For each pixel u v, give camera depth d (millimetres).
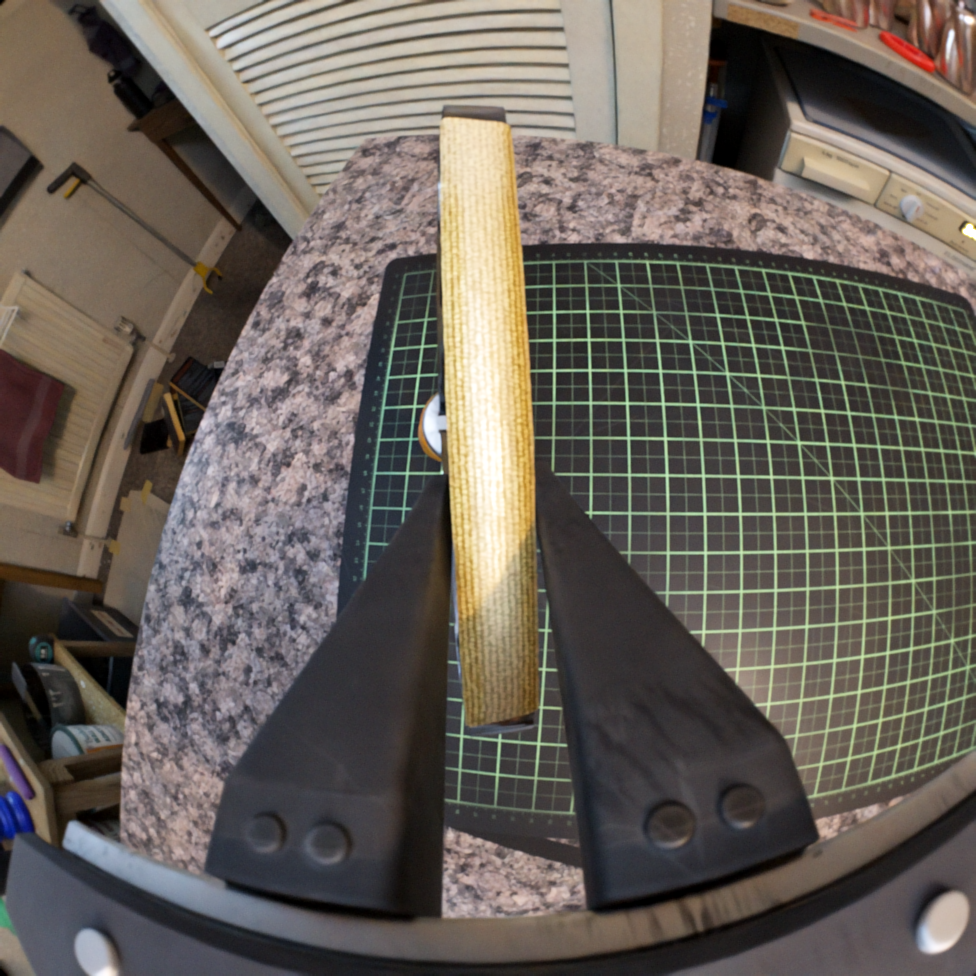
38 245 802
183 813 306
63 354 1010
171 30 361
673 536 289
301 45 453
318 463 354
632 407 314
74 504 1172
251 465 368
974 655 210
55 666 666
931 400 265
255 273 1490
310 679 52
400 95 563
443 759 56
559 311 342
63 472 1109
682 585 281
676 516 292
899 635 236
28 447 852
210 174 1357
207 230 1474
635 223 354
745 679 258
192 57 441
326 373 373
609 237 354
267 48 458
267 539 348
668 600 281
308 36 439
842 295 300
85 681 672
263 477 362
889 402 274
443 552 81
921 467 257
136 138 959
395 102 588
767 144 590
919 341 276
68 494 1143
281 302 407
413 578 69
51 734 511
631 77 426
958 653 216
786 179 551
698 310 321
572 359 331
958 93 186
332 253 409
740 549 278
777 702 249
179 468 1345
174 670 340
